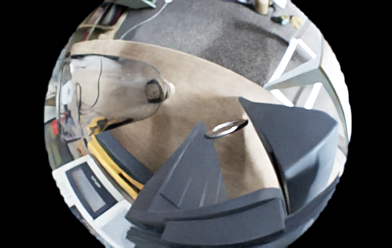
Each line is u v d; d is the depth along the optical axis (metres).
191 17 0.743
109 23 0.866
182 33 0.795
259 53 0.666
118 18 0.882
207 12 0.695
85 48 0.177
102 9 0.486
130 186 0.138
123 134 0.149
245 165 0.106
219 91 0.102
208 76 0.103
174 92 0.115
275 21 0.541
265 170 0.101
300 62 0.565
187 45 0.805
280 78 0.342
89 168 0.178
